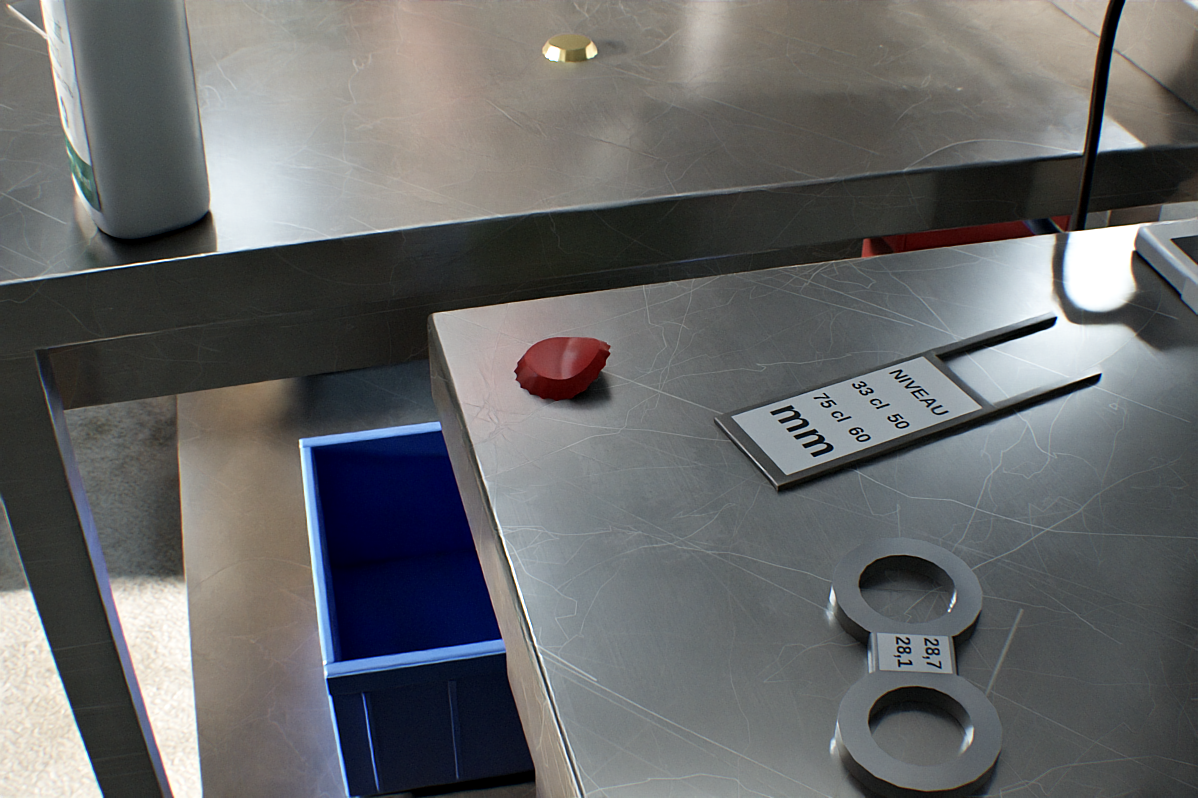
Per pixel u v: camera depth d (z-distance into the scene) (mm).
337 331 850
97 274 650
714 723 374
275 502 1504
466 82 819
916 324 530
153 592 1668
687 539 433
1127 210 834
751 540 433
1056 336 526
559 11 911
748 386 497
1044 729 372
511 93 807
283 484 1529
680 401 489
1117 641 398
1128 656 393
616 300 540
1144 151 773
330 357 859
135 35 611
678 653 395
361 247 680
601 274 876
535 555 426
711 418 482
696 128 773
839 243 910
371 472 1348
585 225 707
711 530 436
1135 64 868
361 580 1395
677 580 419
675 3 926
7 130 771
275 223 684
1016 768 361
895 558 420
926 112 798
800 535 435
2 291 641
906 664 383
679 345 516
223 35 879
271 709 1271
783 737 370
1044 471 461
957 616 399
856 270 561
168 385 839
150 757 885
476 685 1129
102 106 625
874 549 421
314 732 1251
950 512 444
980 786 356
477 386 495
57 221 686
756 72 836
